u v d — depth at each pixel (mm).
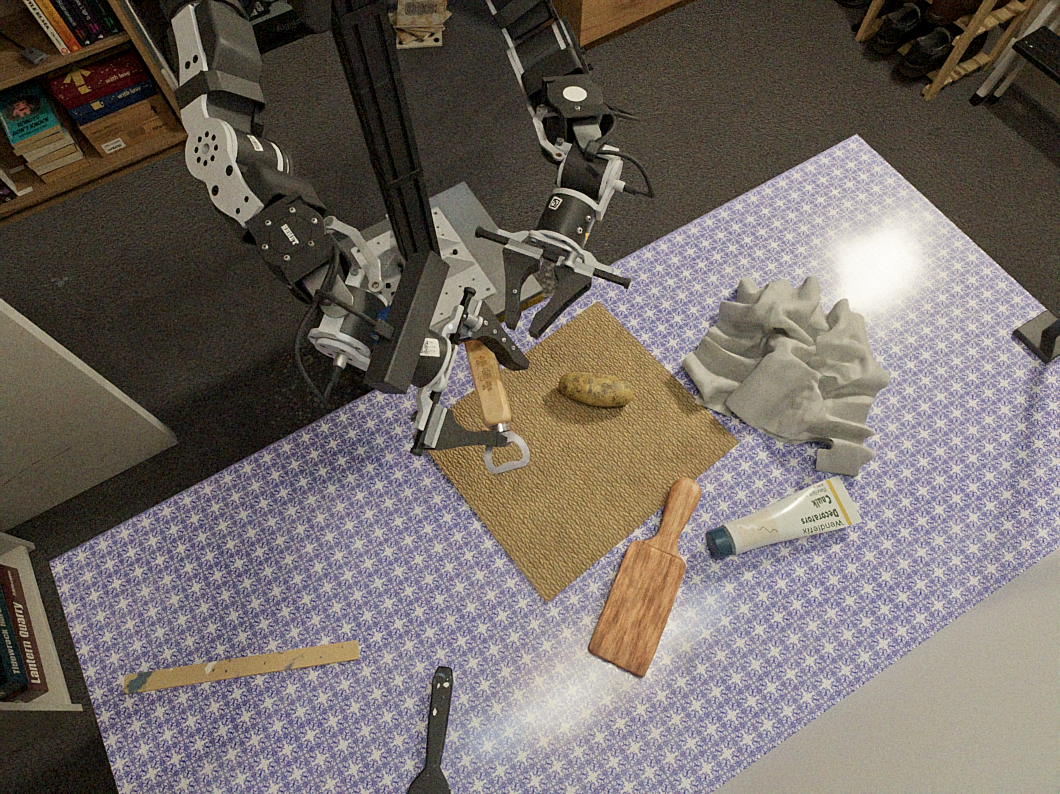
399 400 1004
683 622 867
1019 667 567
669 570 870
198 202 2106
